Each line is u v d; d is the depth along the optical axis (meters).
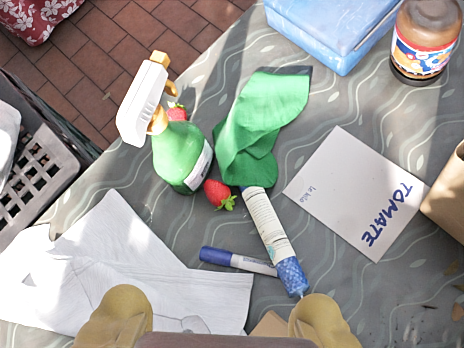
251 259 0.619
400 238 0.608
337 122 0.675
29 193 1.338
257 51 0.737
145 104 0.487
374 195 0.630
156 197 0.691
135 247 0.667
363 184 0.637
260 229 0.611
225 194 0.645
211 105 0.722
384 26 0.676
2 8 1.732
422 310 0.575
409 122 0.655
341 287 0.603
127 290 0.172
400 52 0.617
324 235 0.628
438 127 0.644
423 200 0.588
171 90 0.540
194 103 0.729
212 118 0.715
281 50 0.730
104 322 0.163
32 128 0.853
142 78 0.490
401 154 0.643
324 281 0.610
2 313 0.666
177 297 0.630
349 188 0.639
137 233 0.671
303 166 0.661
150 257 0.659
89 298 0.653
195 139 0.607
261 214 0.613
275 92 0.699
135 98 0.485
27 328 0.665
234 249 0.645
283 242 0.594
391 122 0.660
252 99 0.702
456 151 0.457
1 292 0.689
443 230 0.601
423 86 0.666
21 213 0.801
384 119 0.663
